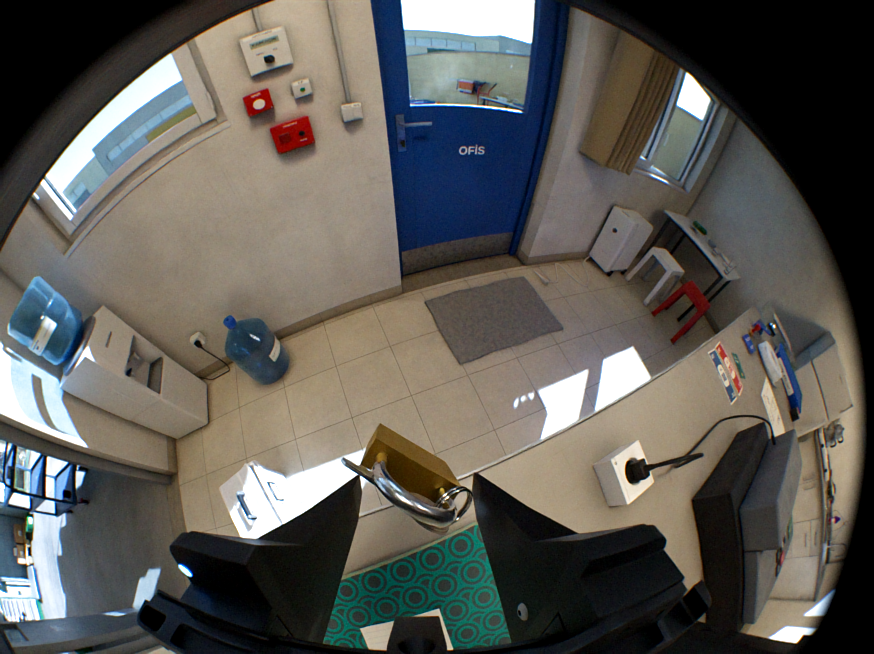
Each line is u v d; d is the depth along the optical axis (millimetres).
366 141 665
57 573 1067
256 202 754
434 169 967
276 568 56
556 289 1575
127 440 998
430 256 1560
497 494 96
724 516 189
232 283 1063
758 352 336
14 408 276
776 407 264
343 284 1381
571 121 559
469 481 332
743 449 218
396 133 740
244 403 1468
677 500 280
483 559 296
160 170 407
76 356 544
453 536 308
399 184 1017
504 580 80
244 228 837
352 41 231
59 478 1237
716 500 211
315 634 70
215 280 996
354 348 1515
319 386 1457
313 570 74
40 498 754
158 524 1263
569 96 433
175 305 983
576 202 1111
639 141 452
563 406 1314
